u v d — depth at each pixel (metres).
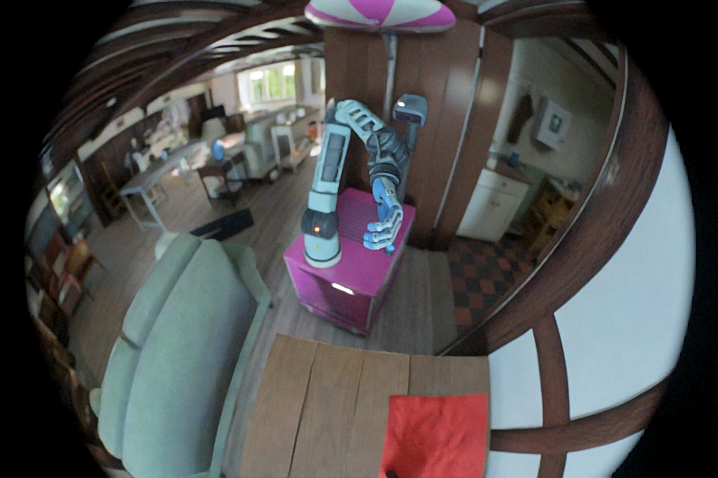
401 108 0.489
